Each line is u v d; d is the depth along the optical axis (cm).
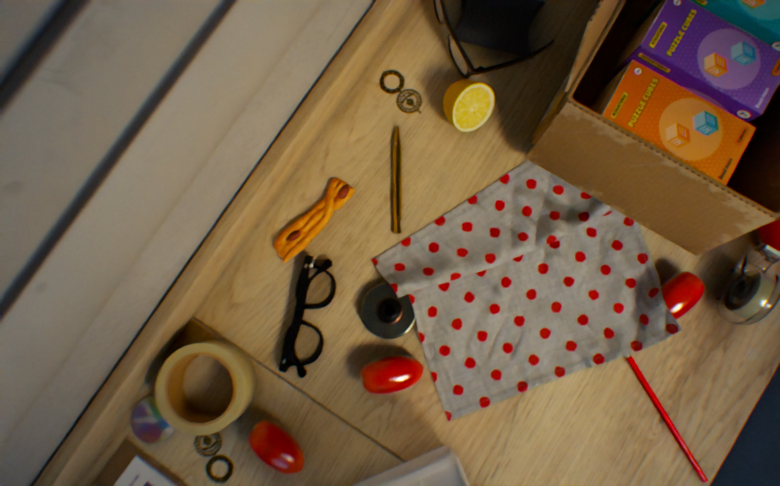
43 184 29.6
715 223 57.5
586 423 65.0
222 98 41.8
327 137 69.0
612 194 62.4
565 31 70.8
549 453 64.6
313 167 68.5
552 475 64.3
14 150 26.4
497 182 68.2
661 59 58.7
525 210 67.8
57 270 35.6
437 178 68.4
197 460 64.3
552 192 68.1
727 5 59.2
